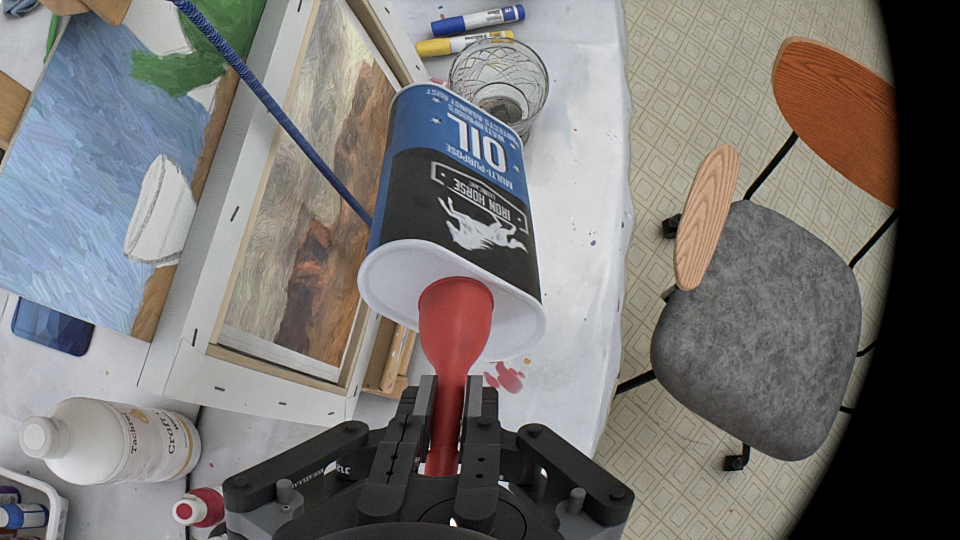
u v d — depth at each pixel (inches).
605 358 20.55
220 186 13.87
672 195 45.30
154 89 12.64
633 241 45.62
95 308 11.70
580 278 22.34
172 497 25.28
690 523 32.55
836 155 20.23
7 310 33.13
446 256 10.31
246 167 14.21
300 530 5.83
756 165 41.81
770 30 44.87
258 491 6.66
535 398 21.20
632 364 41.54
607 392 20.50
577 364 20.99
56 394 29.75
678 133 46.98
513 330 10.85
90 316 11.61
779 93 21.04
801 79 19.74
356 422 7.90
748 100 44.20
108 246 11.90
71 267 11.18
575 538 4.89
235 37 14.72
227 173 13.92
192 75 13.56
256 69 14.81
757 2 46.55
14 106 10.13
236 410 14.61
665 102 48.63
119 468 20.14
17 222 10.16
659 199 45.79
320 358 18.90
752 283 25.45
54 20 40.87
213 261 13.46
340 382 20.05
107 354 29.60
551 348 21.75
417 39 30.01
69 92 10.88
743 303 25.32
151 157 12.71
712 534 30.84
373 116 20.75
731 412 23.53
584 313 21.70
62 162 10.87
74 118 11.02
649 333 41.86
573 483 5.57
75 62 10.93
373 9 19.41
